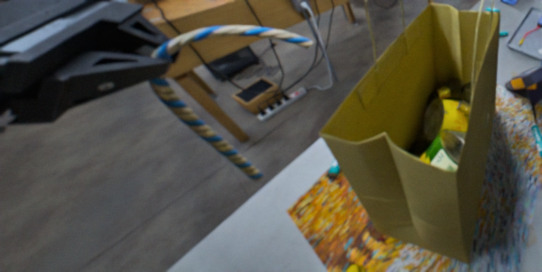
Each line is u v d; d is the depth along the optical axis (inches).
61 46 6.07
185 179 43.14
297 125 53.13
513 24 34.34
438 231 9.77
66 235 36.09
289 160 46.55
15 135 49.27
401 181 8.89
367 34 84.86
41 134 49.62
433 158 13.38
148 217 38.26
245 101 53.74
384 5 104.66
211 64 62.61
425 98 18.54
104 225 37.24
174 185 42.26
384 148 8.22
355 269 11.48
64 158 45.65
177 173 43.96
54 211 38.57
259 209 14.49
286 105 57.24
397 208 10.96
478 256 12.92
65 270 32.95
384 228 12.90
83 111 54.61
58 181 42.28
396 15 97.30
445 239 10.18
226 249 12.91
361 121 10.28
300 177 16.10
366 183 9.50
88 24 6.66
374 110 11.32
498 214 14.58
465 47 17.48
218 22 40.15
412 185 8.28
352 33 85.13
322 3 55.58
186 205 39.78
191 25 37.39
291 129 52.25
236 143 49.17
